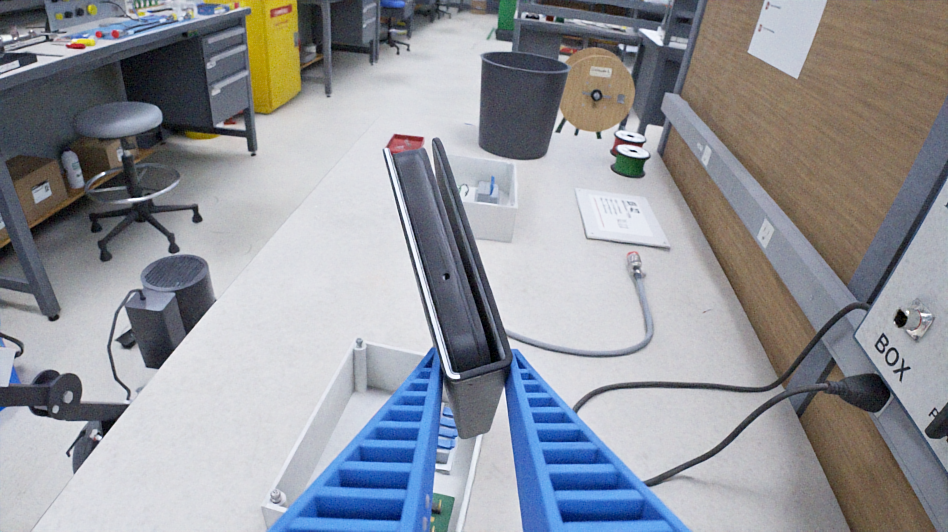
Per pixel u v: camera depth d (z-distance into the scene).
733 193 0.794
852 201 0.564
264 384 0.555
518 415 0.124
